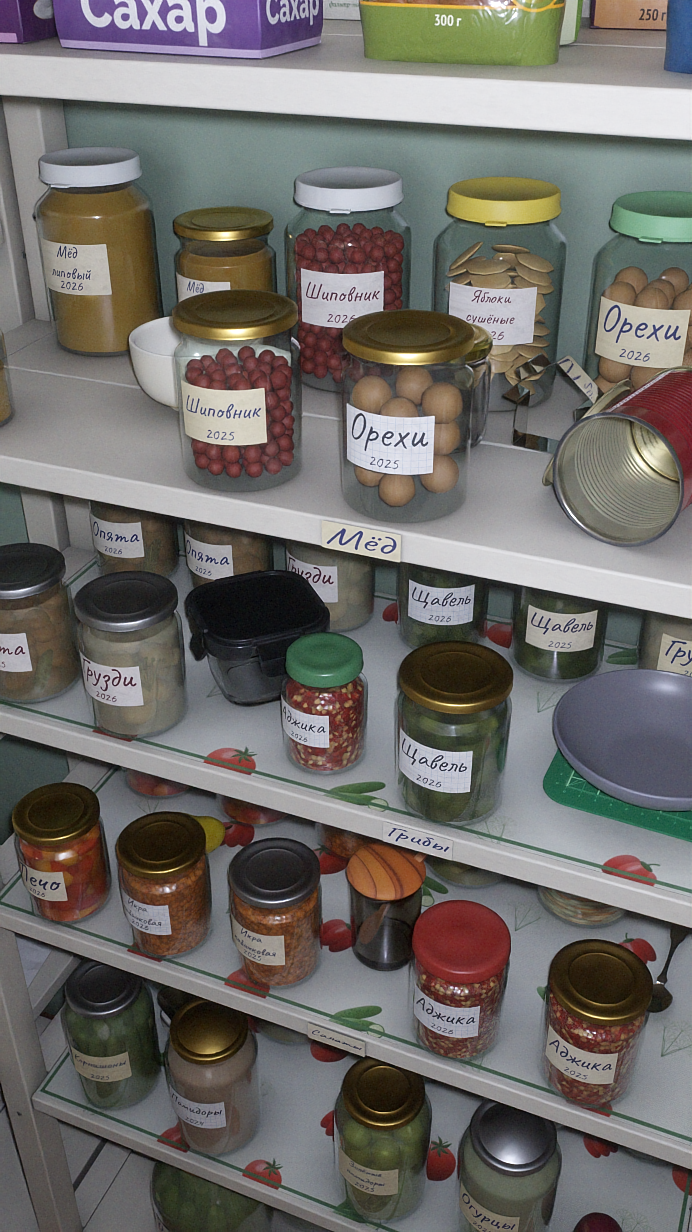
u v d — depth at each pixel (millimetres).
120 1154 1697
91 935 1188
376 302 944
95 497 871
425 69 646
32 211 1100
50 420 944
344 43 747
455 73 632
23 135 1063
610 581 737
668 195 883
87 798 1186
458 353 735
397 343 741
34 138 1060
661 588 726
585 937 1181
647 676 1006
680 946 1170
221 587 1066
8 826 1696
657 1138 993
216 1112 1277
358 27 824
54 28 783
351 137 988
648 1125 1003
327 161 1007
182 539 1288
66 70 705
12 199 1104
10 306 1149
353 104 648
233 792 975
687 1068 1051
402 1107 1195
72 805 1177
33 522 1287
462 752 868
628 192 924
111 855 1285
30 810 1172
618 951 1012
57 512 1277
